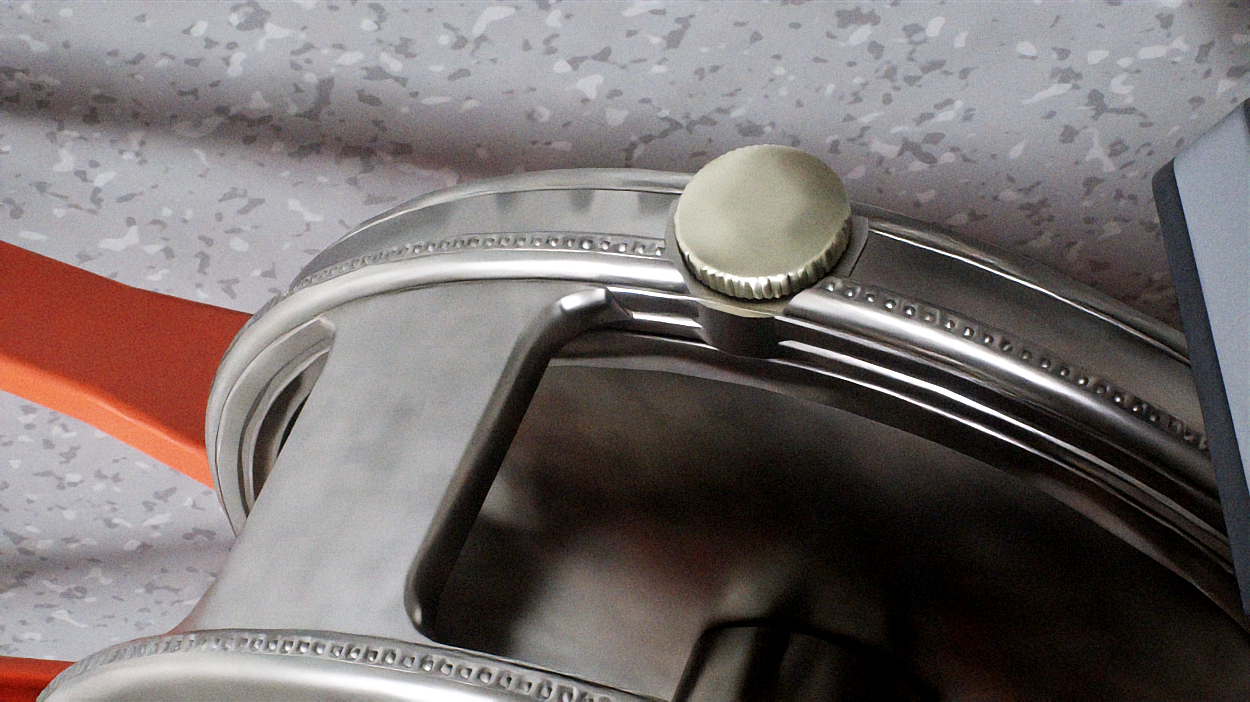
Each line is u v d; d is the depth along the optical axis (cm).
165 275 30.2
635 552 19.2
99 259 29.9
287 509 16.5
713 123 28.6
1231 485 12.5
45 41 27.1
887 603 18.4
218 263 30.0
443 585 15.7
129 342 26.9
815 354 16.1
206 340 27.3
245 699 15.7
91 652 36.4
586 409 17.8
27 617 35.6
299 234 29.7
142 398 26.6
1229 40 28.0
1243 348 13.0
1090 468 16.1
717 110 28.5
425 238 17.6
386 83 27.9
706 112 28.5
